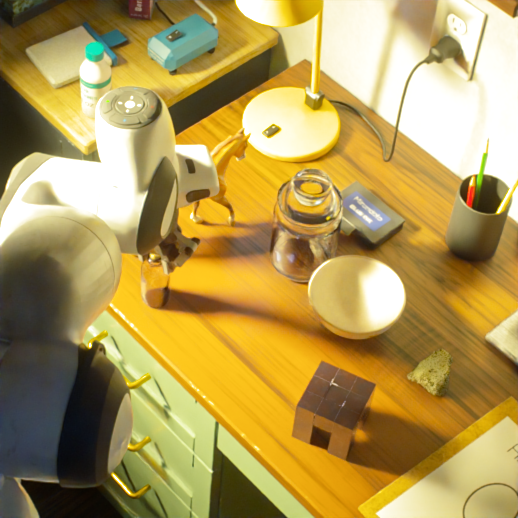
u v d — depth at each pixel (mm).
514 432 1660
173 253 1668
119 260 1205
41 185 1395
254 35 2107
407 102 1957
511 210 1899
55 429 1035
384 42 1926
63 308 1087
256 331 1747
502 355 1743
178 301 1771
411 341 1750
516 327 1757
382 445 1645
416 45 1873
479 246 1815
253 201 1893
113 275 1177
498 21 1719
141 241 1402
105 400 1046
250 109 1988
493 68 1773
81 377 1053
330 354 1729
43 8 2107
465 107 1860
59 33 2085
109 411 1046
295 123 1965
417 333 1759
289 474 1611
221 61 2064
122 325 1766
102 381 1057
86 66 1901
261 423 1656
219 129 1982
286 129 1958
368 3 1908
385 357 1731
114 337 1873
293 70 2074
